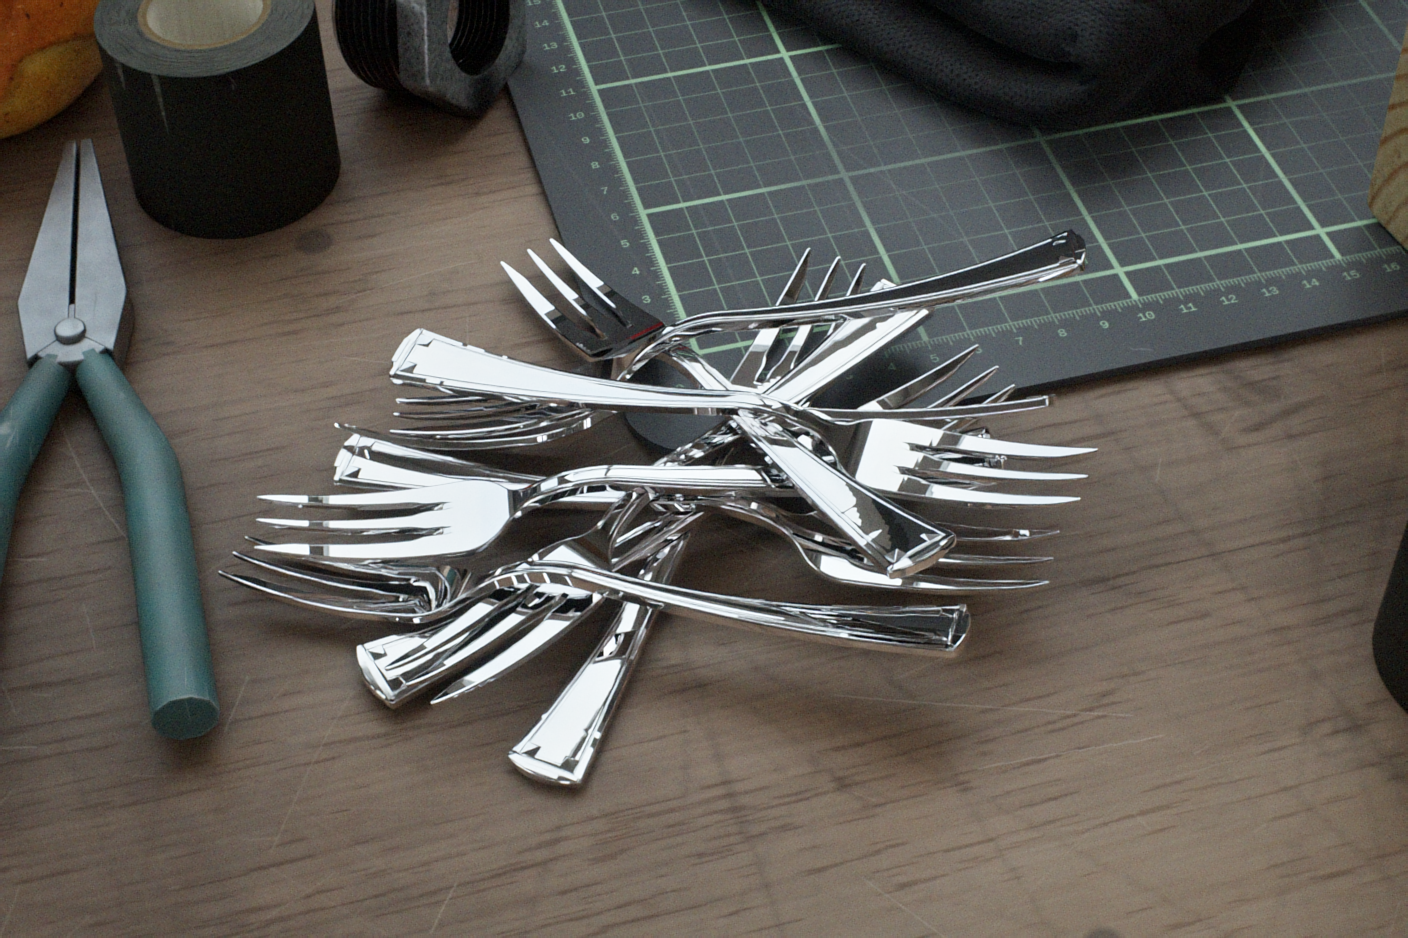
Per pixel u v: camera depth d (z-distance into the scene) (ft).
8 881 1.391
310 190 1.797
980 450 1.510
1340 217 1.773
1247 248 1.750
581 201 1.800
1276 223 1.770
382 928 1.364
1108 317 1.700
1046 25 1.799
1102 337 1.686
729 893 1.377
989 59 1.863
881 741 1.452
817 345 1.640
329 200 1.820
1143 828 1.404
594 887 1.381
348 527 1.524
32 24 1.780
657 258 1.753
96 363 1.648
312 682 1.491
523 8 1.904
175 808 1.425
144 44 1.701
